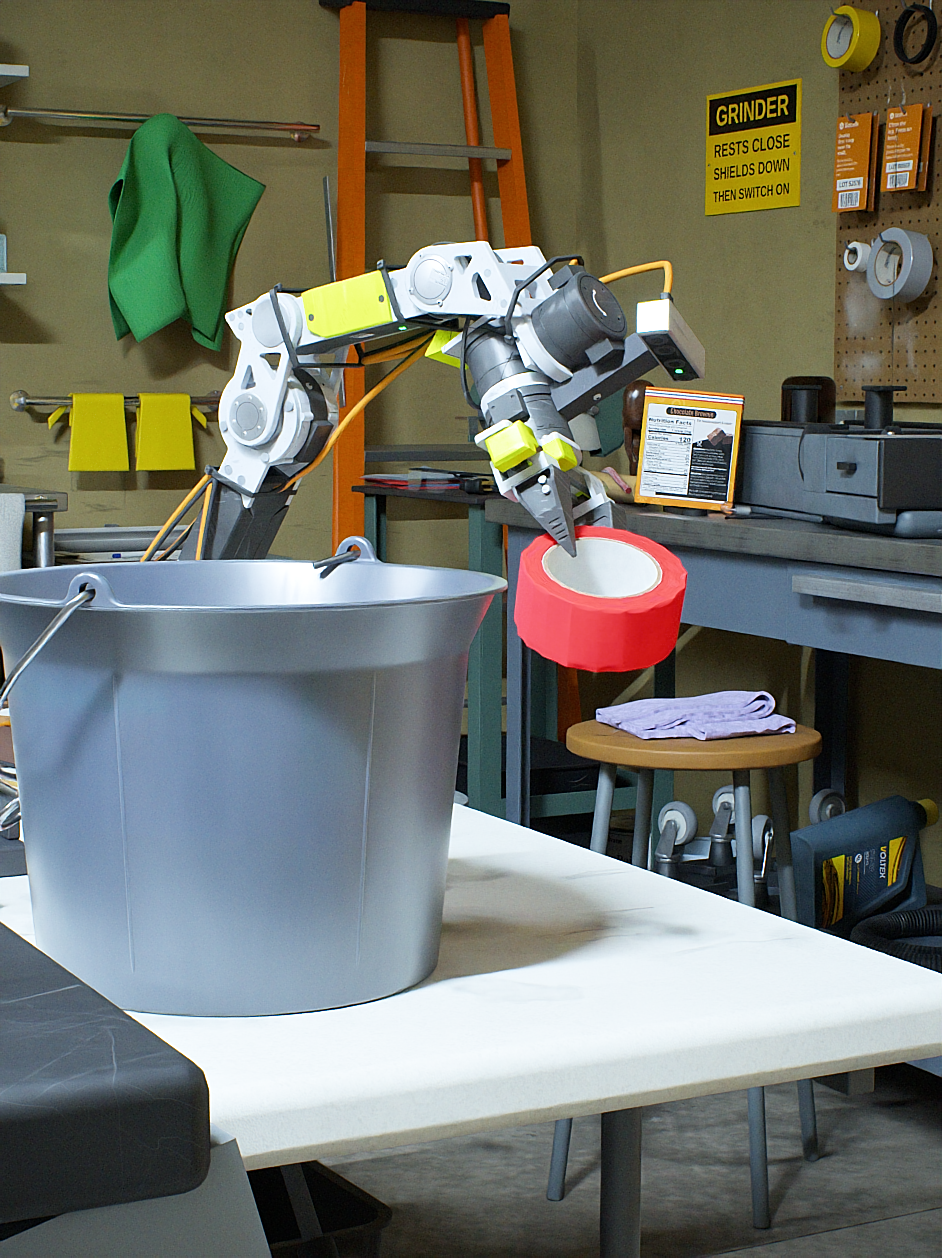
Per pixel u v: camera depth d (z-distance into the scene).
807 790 4.479
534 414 1.665
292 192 4.837
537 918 1.491
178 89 4.699
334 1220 2.033
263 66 4.780
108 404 4.599
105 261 4.662
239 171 4.777
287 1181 1.471
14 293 4.581
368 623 1.224
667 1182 3.141
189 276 4.607
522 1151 3.266
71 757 1.251
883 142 4.141
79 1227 0.579
